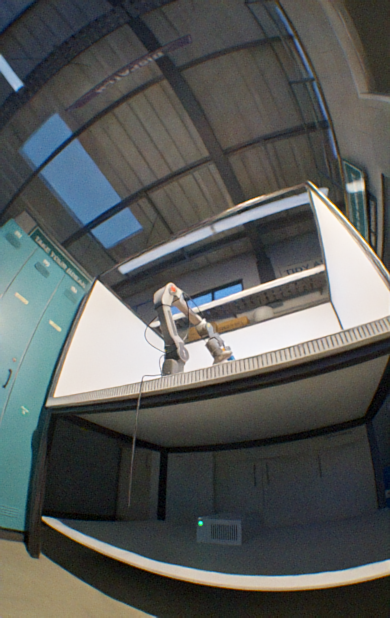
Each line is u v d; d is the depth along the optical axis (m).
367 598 0.272
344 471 1.250
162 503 1.443
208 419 1.050
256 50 1.540
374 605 0.215
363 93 0.721
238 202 2.989
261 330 2.030
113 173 2.965
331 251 1.265
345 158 1.439
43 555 0.585
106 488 1.744
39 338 1.243
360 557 0.350
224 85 2.000
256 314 2.782
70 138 2.297
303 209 3.456
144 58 0.998
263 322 2.064
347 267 1.041
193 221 3.711
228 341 2.129
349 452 1.311
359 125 0.966
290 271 3.395
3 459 0.780
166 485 1.564
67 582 0.424
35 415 1.067
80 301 1.650
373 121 0.804
